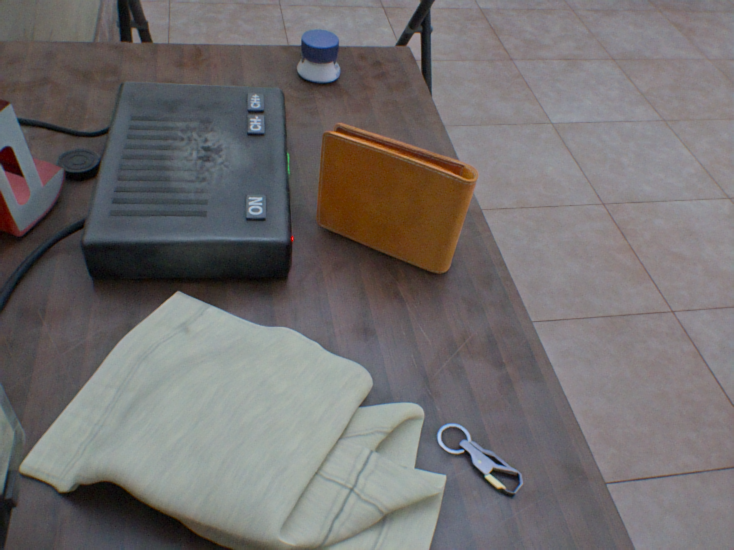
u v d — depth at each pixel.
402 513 0.355
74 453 0.361
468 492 0.373
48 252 0.465
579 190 1.489
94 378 0.394
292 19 1.909
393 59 0.700
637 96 1.801
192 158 0.488
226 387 0.358
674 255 1.369
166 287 0.453
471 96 1.721
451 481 0.376
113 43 0.663
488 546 0.353
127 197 0.452
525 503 0.372
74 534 0.337
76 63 0.631
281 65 0.668
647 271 1.327
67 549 0.332
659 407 1.103
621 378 1.136
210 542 0.341
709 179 1.567
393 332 0.445
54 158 0.534
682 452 1.049
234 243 0.435
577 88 1.800
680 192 1.520
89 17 1.497
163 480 0.325
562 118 1.690
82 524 0.341
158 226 0.436
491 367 0.434
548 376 0.434
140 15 1.147
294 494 0.325
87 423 0.374
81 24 1.403
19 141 0.440
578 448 0.399
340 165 0.462
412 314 0.458
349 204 0.481
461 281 0.485
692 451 1.052
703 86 1.875
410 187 0.450
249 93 0.551
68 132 0.553
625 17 2.140
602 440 1.048
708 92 1.854
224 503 0.319
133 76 0.626
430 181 0.440
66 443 0.365
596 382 1.125
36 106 0.579
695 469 1.030
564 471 0.388
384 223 0.478
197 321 0.428
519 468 0.386
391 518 0.352
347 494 0.343
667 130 1.698
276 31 1.851
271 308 0.449
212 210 0.452
